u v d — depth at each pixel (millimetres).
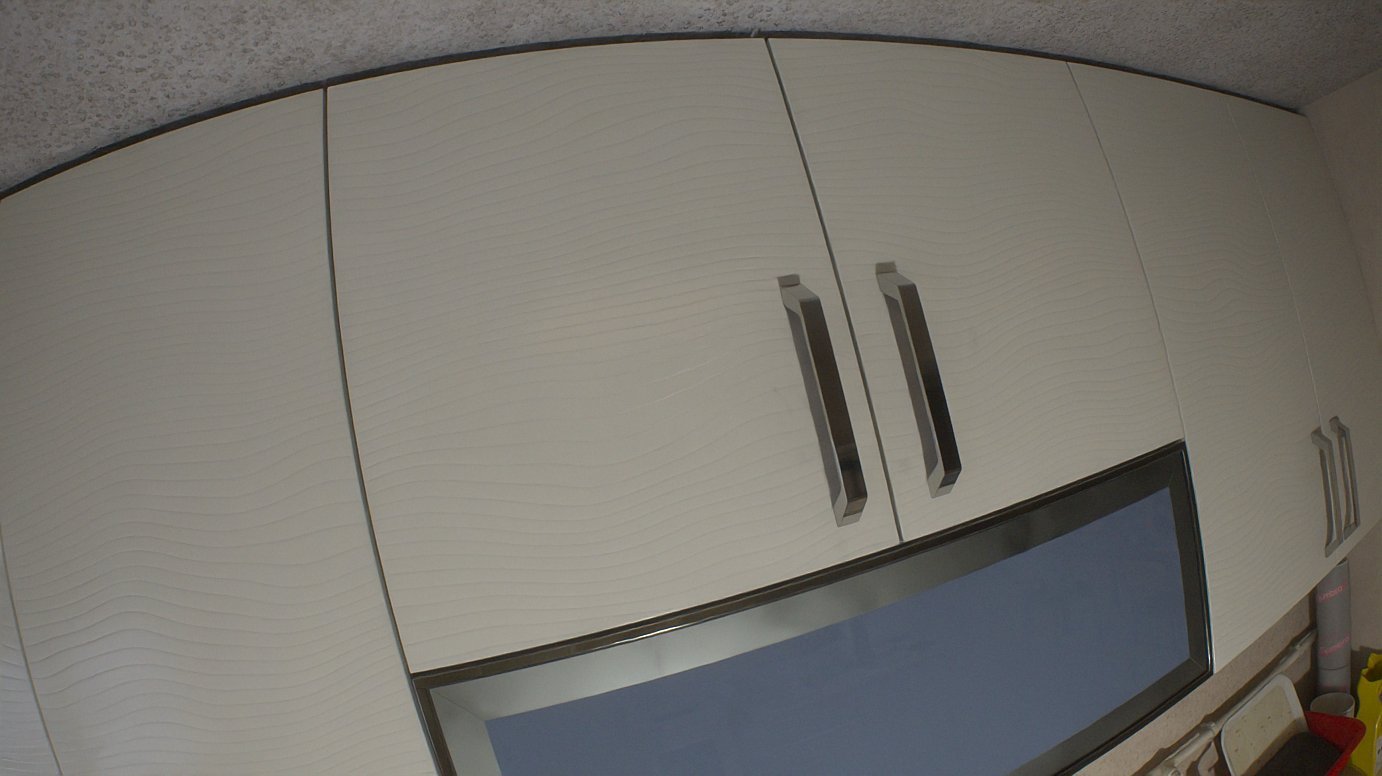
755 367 575
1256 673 1094
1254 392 780
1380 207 897
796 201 607
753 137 605
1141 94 794
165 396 436
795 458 575
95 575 396
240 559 441
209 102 475
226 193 467
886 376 608
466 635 485
